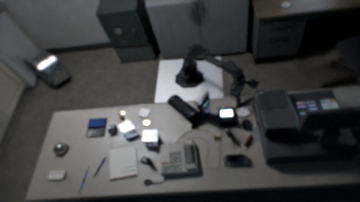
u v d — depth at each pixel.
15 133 2.921
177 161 1.459
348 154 1.309
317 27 3.296
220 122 1.602
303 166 1.383
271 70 2.977
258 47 2.802
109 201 1.643
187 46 3.029
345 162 1.366
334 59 2.952
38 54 2.978
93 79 3.268
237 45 3.030
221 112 1.602
